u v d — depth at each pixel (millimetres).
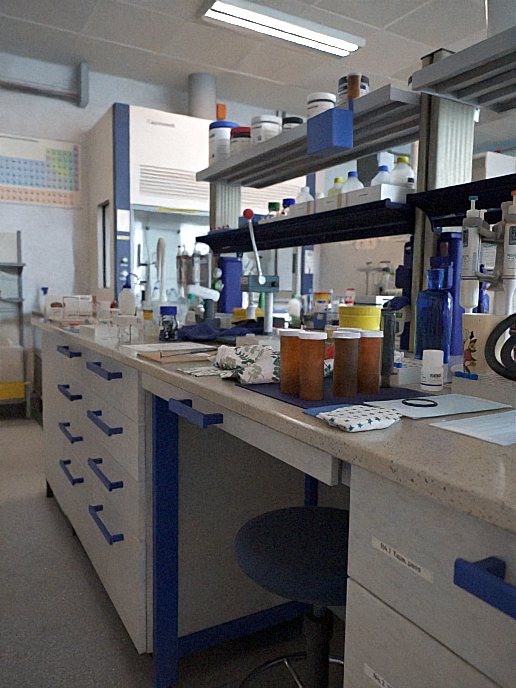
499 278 991
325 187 5917
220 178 2272
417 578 531
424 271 1345
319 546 981
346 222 1540
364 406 693
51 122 4476
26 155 4406
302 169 2170
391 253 5016
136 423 1337
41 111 4431
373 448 528
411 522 536
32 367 4588
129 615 1449
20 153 4382
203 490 1429
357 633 615
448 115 1305
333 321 1996
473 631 476
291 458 723
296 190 4719
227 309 2389
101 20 3713
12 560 2076
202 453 1417
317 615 1015
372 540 587
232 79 4708
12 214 4397
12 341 4475
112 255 4076
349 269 5548
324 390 824
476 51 1083
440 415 676
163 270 2431
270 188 4575
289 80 4709
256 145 1855
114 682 1440
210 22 3608
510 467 476
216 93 4684
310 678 1022
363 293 5375
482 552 464
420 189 1346
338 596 848
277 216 1838
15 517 2464
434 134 1301
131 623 1435
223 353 1013
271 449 767
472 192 1122
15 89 4257
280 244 1909
